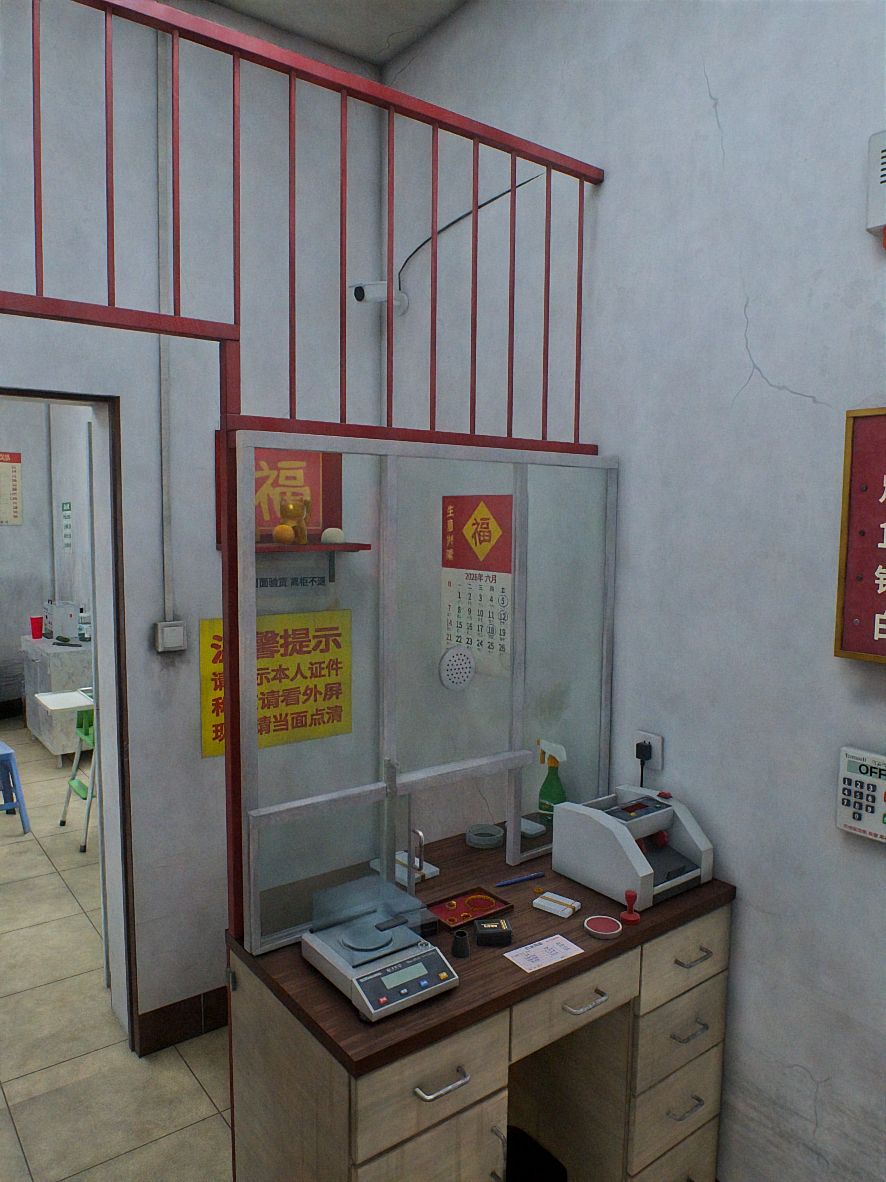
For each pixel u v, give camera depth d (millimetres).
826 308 1642
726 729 1877
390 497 1681
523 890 1848
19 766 5573
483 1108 1442
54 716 5492
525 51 2279
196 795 2647
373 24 2583
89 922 3464
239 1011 1621
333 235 2784
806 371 1684
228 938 1646
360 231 2845
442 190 2605
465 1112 1417
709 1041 1869
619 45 2018
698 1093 1860
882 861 1605
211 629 2631
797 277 1687
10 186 2185
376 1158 1308
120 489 2429
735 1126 1900
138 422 2444
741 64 1759
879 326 1562
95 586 2831
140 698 2513
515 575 1919
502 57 2355
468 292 2529
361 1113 1279
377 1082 1294
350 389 2872
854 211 1586
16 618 6895
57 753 5521
